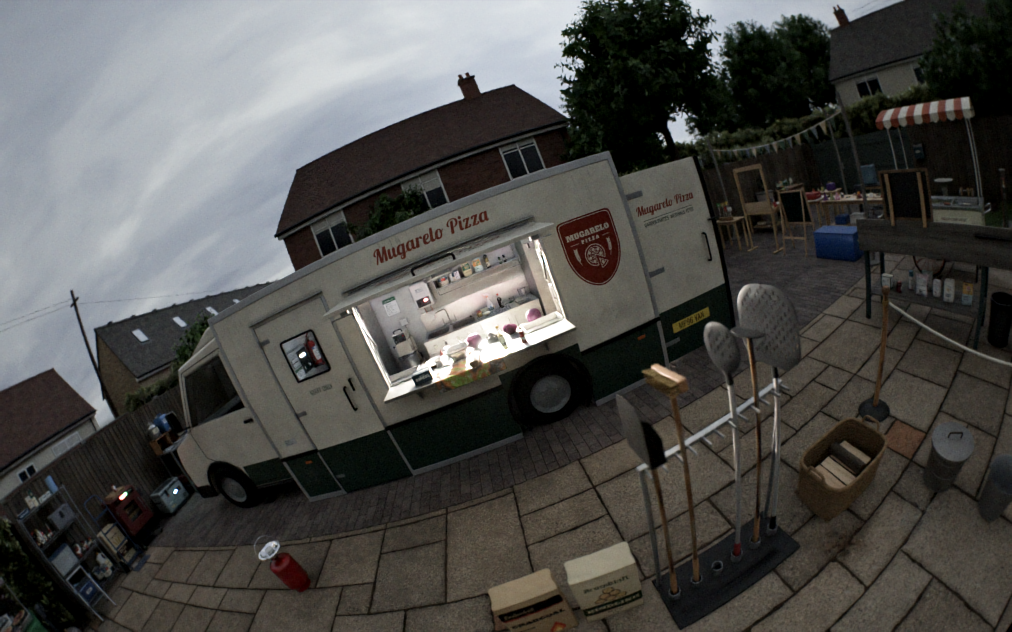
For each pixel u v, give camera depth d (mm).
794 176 6945
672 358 3359
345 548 2307
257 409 2887
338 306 2323
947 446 528
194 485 3888
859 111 6699
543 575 1223
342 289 2791
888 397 1310
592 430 2912
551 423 3284
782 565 973
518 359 3064
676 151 8893
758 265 4788
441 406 3069
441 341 4609
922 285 1419
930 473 608
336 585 1887
